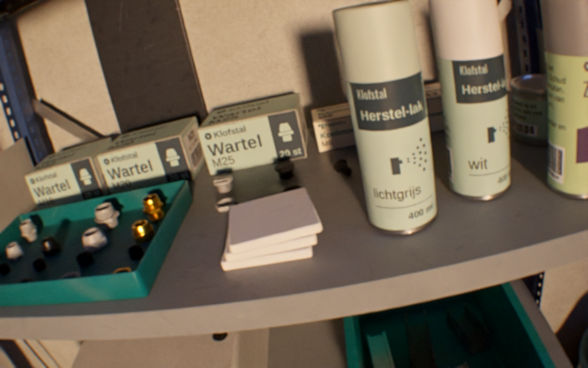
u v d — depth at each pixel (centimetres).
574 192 36.9
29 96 74.7
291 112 58.7
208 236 46.3
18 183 66.8
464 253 34.5
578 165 35.6
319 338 83.3
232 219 42.8
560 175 37.6
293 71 73.9
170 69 73.1
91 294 37.7
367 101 34.7
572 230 33.0
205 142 60.7
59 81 73.8
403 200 37.6
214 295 36.4
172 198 55.6
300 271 37.4
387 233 39.9
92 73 73.4
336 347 80.1
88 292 37.6
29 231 52.8
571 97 33.5
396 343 76.9
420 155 36.4
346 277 35.3
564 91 33.9
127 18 69.1
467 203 41.4
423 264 34.6
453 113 39.1
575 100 33.3
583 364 81.0
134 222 52.6
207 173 63.7
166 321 36.2
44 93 74.6
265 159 61.6
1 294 38.5
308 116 77.2
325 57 72.9
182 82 74.1
